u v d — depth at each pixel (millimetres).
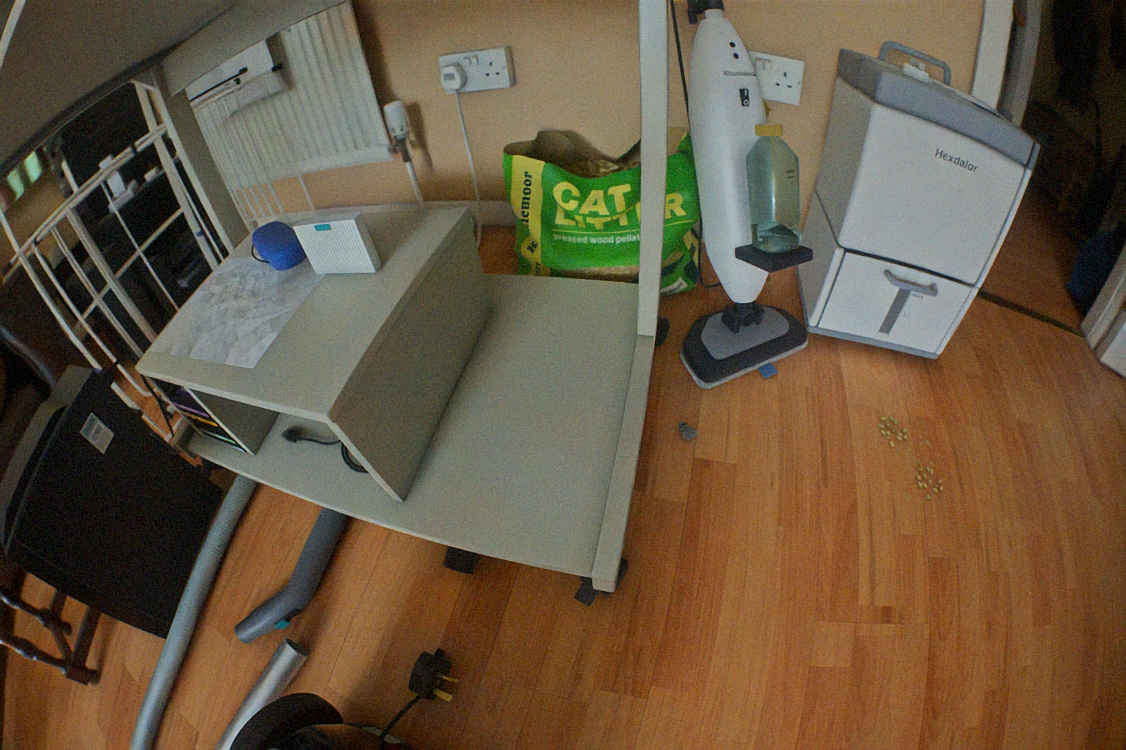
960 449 536
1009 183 346
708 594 480
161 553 462
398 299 430
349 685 431
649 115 357
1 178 143
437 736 393
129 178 810
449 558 497
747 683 403
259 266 534
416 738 391
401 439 470
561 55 680
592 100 744
